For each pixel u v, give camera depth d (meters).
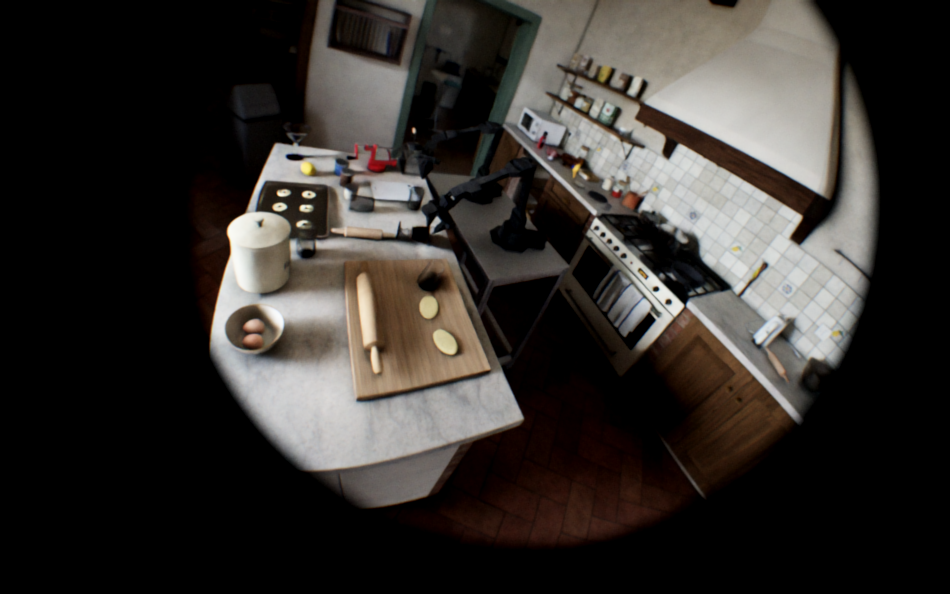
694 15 2.405
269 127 2.335
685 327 1.733
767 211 1.901
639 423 1.894
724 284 2.074
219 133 2.823
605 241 2.293
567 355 2.205
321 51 2.526
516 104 3.695
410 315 0.958
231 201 2.164
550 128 3.472
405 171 1.744
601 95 3.264
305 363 0.716
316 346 0.767
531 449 1.539
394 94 3.029
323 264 1.009
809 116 1.406
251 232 0.754
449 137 1.500
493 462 1.417
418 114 5.763
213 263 1.668
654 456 1.709
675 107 1.971
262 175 1.259
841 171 1.554
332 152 1.661
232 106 2.100
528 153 3.441
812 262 1.653
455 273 1.225
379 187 1.513
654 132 2.696
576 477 1.475
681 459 1.621
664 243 2.101
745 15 2.052
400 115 3.156
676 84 2.030
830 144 1.372
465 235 1.450
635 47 2.919
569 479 1.455
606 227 2.283
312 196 1.267
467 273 2.364
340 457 0.572
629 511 1.366
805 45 1.511
